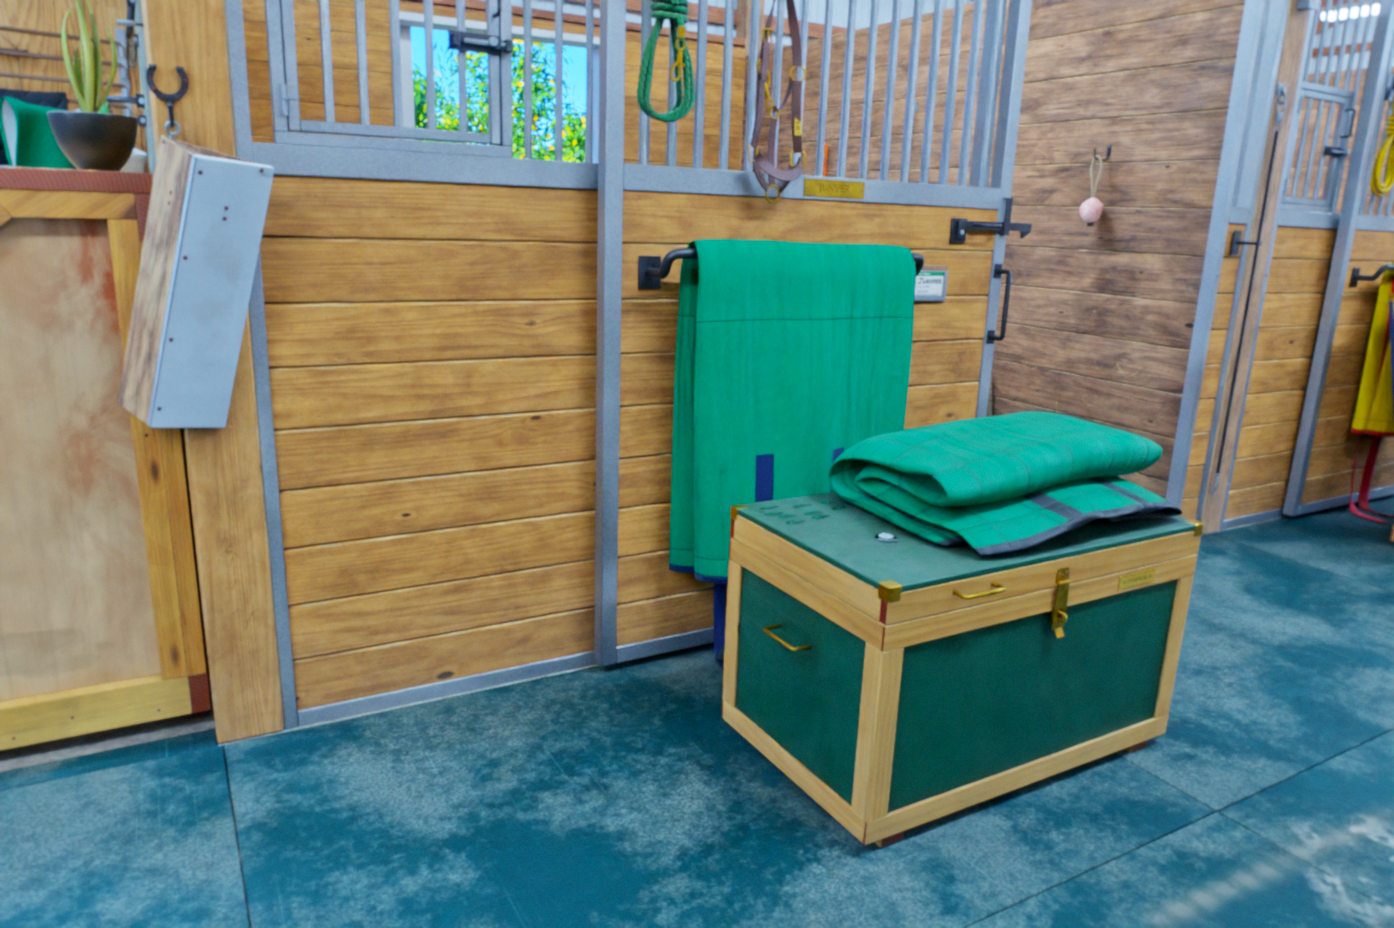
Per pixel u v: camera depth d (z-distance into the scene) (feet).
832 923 5.415
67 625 6.682
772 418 7.794
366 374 6.894
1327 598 10.609
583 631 8.319
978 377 9.664
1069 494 6.550
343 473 6.977
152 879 5.546
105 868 5.619
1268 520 13.486
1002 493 6.285
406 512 7.285
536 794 6.524
